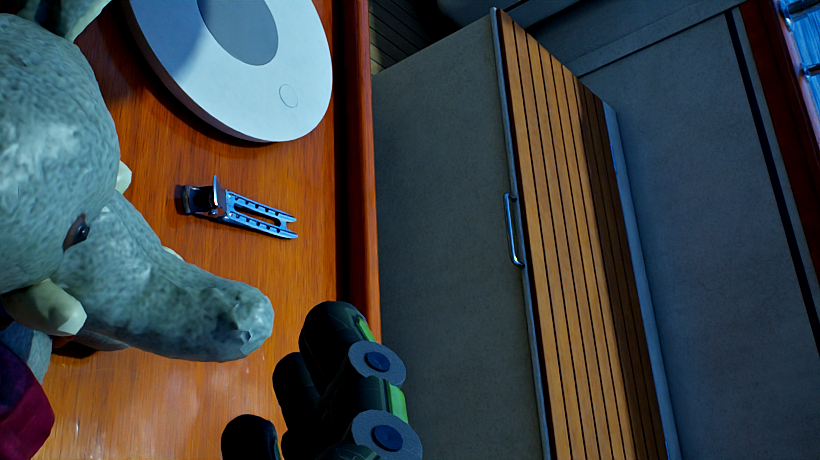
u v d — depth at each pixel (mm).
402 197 1832
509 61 1760
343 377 161
